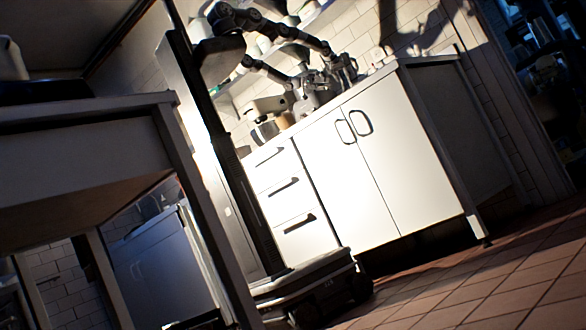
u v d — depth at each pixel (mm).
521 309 1275
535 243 1960
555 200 2753
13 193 1099
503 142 2859
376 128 2540
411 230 2516
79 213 1469
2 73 1199
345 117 2647
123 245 4115
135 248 4018
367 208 2650
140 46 4688
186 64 2439
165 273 3829
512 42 9949
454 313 1508
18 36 4336
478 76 2883
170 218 3680
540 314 1182
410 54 3107
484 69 2865
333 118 2686
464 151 2556
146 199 5013
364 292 2374
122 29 4534
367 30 3256
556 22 5232
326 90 3299
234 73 3869
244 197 2336
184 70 2433
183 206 3639
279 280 2236
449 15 2933
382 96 2491
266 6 3510
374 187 2603
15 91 1169
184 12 4260
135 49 4740
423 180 2433
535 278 1490
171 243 3722
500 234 2524
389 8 3140
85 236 1734
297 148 2929
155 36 4536
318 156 2786
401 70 2432
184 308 3757
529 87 4141
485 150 2717
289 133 2872
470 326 1323
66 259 4473
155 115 1395
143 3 4299
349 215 2726
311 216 2885
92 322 4409
